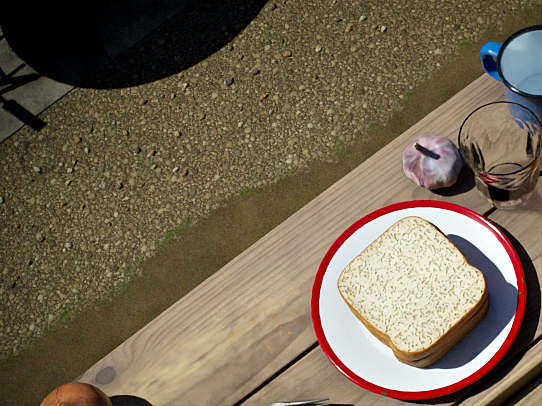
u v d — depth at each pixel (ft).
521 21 7.090
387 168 3.481
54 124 7.471
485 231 3.268
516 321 3.128
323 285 3.294
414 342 3.021
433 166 3.306
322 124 7.044
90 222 7.078
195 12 7.637
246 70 7.337
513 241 3.300
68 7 7.567
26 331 6.838
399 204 3.346
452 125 3.502
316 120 7.065
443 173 3.312
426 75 7.050
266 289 3.387
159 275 6.817
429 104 6.956
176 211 6.984
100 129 7.373
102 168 7.235
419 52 7.135
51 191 7.242
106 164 7.242
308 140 7.014
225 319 3.372
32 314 6.880
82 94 7.531
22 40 7.845
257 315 3.357
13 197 7.285
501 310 3.177
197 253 6.829
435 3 7.276
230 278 3.426
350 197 3.463
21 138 7.480
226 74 7.355
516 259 3.201
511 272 3.200
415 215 3.341
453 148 3.341
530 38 3.344
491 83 3.539
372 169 3.490
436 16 7.230
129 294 6.803
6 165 7.410
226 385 3.282
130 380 3.348
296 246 3.428
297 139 7.033
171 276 6.798
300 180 6.904
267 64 7.324
